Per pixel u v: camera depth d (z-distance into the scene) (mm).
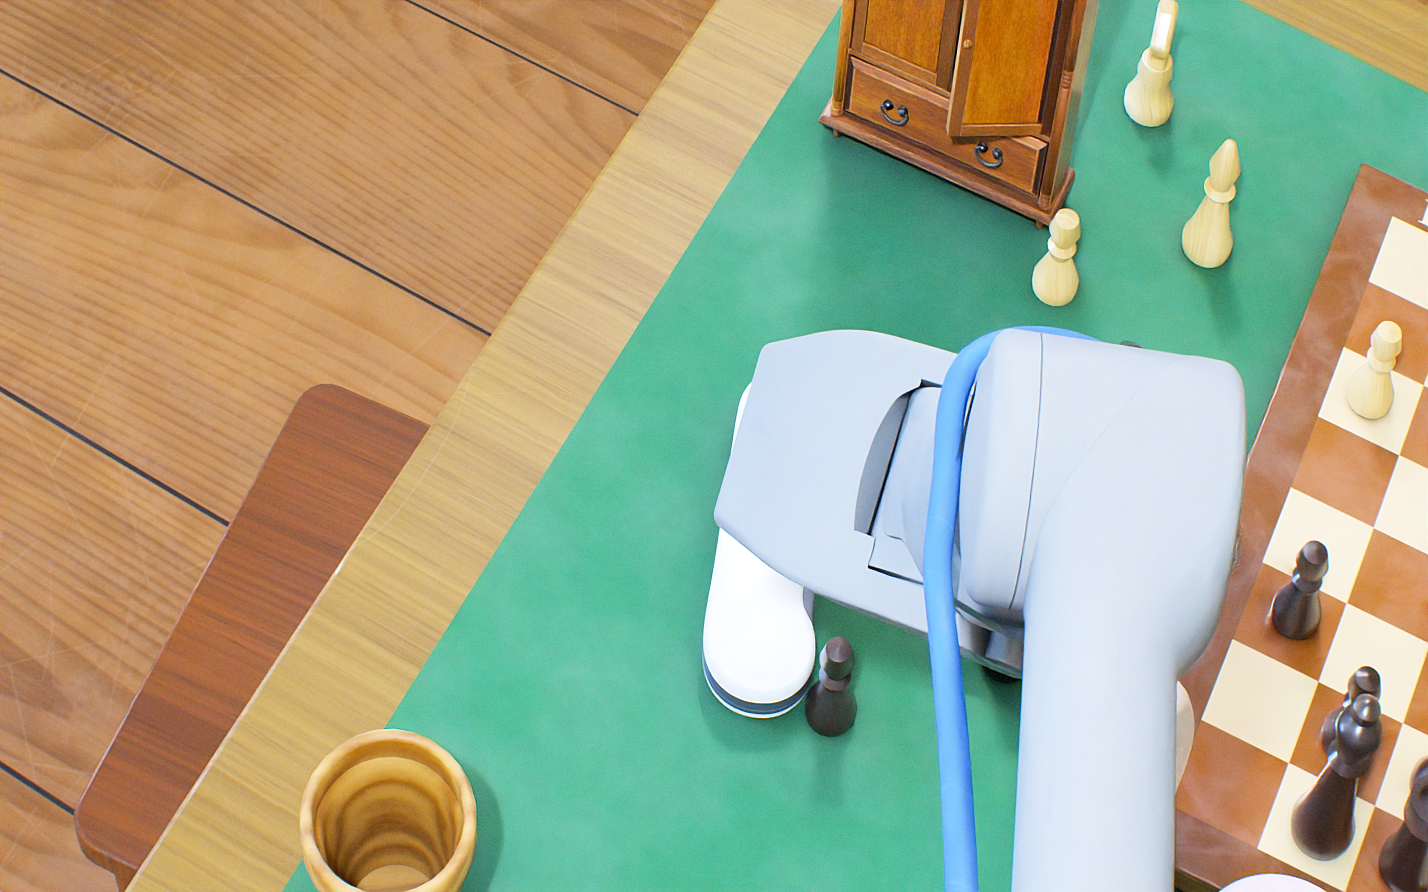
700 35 1439
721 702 1221
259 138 2393
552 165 2392
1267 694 1221
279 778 1188
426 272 2321
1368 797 1194
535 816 1185
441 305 2303
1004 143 1349
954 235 1373
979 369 824
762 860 1179
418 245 2336
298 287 2305
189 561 2152
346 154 2388
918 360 958
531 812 1186
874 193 1386
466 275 2321
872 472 966
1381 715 1217
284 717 1205
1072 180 1381
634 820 1186
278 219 2344
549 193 2375
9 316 2274
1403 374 1324
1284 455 1293
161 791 1521
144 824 1509
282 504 1630
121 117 2399
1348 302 1346
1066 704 678
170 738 1540
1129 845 651
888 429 967
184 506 2180
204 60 2440
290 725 1203
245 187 2362
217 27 2462
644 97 2441
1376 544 1268
